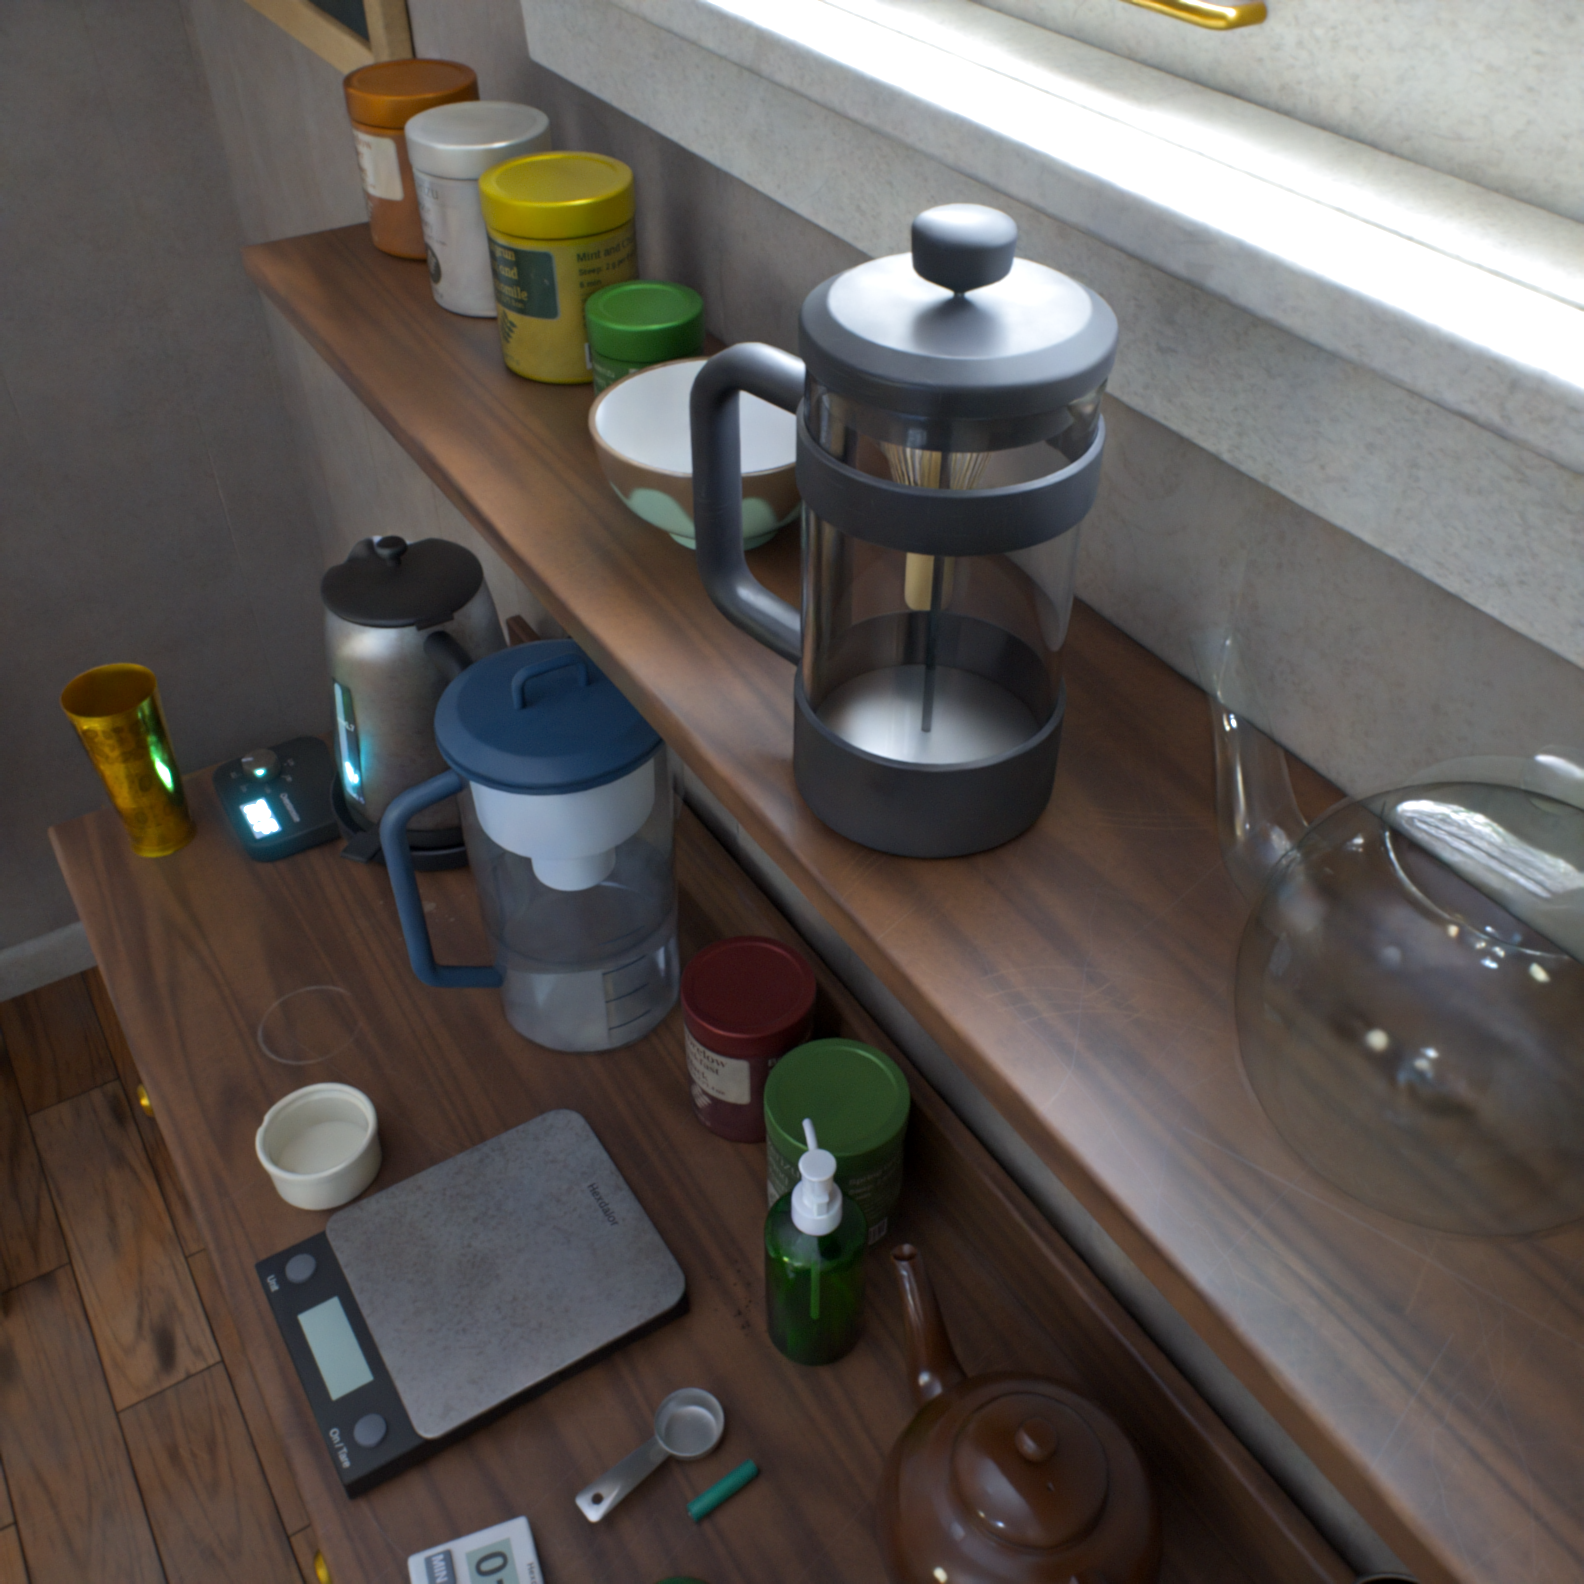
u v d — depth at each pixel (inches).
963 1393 30.72
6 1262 76.29
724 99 29.79
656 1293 35.49
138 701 47.19
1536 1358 15.82
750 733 23.70
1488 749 20.26
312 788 49.67
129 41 65.65
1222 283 18.98
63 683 80.73
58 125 65.99
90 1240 77.25
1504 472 17.84
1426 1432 15.21
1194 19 21.70
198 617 82.79
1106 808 22.37
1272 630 22.94
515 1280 35.74
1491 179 19.72
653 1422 34.34
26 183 66.59
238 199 71.25
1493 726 20.05
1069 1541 27.96
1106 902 20.89
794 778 22.88
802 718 21.31
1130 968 19.96
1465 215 19.01
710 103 30.30
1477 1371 15.71
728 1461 33.67
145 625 81.38
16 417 71.87
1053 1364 35.41
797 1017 37.51
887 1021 40.51
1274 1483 30.58
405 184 36.78
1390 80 20.46
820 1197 32.06
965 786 20.50
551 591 26.91
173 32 66.35
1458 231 18.60
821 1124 35.11
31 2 62.96
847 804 21.22
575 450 30.63
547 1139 38.78
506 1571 31.13
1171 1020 19.29
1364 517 19.86
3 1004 89.21
